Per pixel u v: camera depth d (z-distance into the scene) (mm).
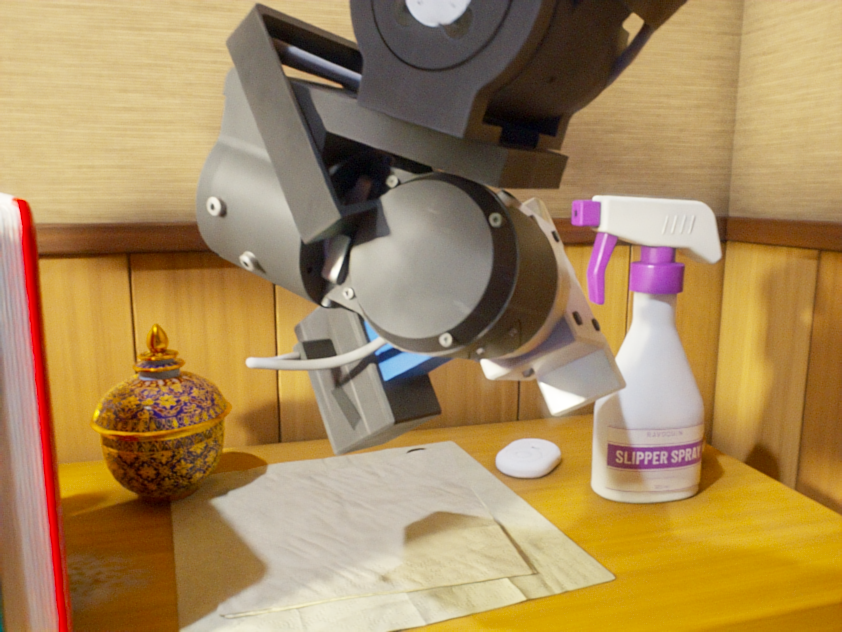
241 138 235
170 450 434
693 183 647
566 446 563
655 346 449
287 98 212
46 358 263
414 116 185
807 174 570
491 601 350
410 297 211
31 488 269
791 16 578
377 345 287
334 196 207
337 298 234
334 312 310
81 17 492
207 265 536
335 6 537
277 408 570
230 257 251
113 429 429
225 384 555
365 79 191
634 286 453
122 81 506
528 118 220
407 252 213
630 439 452
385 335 220
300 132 211
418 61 181
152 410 430
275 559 384
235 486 478
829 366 548
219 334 547
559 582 367
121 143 513
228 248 245
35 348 259
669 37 616
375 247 219
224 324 547
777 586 365
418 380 308
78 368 524
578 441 574
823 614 353
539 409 635
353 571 370
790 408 589
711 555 396
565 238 603
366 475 497
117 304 524
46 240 495
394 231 216
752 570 380
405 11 182
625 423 451
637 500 459
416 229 213
